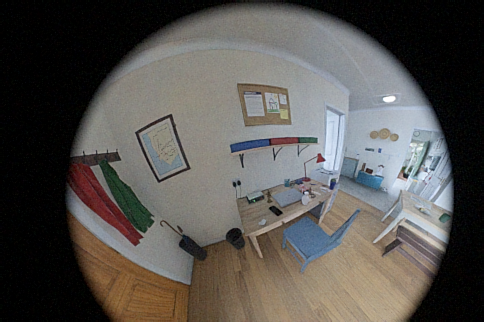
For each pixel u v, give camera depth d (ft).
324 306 1.398
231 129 2.400
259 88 1.890
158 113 1.225
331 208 5.143
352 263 2.159
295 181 4.250
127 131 0.915
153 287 1.060
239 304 1.929
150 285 1.017
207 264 3.334
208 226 3.818
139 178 1.694
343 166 8.345
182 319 1.067
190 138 2.039
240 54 1.064
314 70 1.750
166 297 1.201
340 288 1.658
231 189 3.432
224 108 1.978
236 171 3.170
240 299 2.083
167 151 1.864
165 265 1.876
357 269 1.885
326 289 1.826
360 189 6.061
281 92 2.132
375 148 4.640
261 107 2.272
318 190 3.205
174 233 3.071
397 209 2.813
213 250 4.029
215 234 4.219
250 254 3.712
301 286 2.190
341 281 1.833
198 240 3.977
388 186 4.361
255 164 3.317
